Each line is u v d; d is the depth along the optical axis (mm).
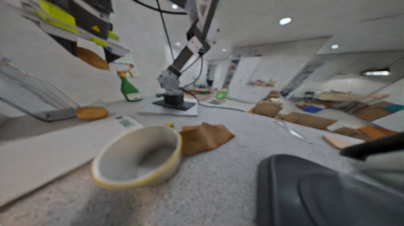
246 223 88
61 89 535
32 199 95
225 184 119
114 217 86
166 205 96
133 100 422
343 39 1837
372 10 1098
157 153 153
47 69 469
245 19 1407
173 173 105
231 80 3310
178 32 1972
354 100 2637
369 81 2623
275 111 1463
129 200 98
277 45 2207
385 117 1792
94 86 640
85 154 134
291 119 1209
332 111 2733
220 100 3061
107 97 733
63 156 129
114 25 571
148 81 943
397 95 2241
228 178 126
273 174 107
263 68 2611
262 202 91
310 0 1016
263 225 75
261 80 2727
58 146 145
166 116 300
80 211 89
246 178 127
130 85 384
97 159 69
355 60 2565
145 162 136
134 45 701
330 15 1219
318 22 1373
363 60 2498
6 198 85
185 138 145
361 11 1122
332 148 197
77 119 249
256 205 101
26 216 84
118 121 227
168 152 156
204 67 5229
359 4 1028
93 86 636
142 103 412
